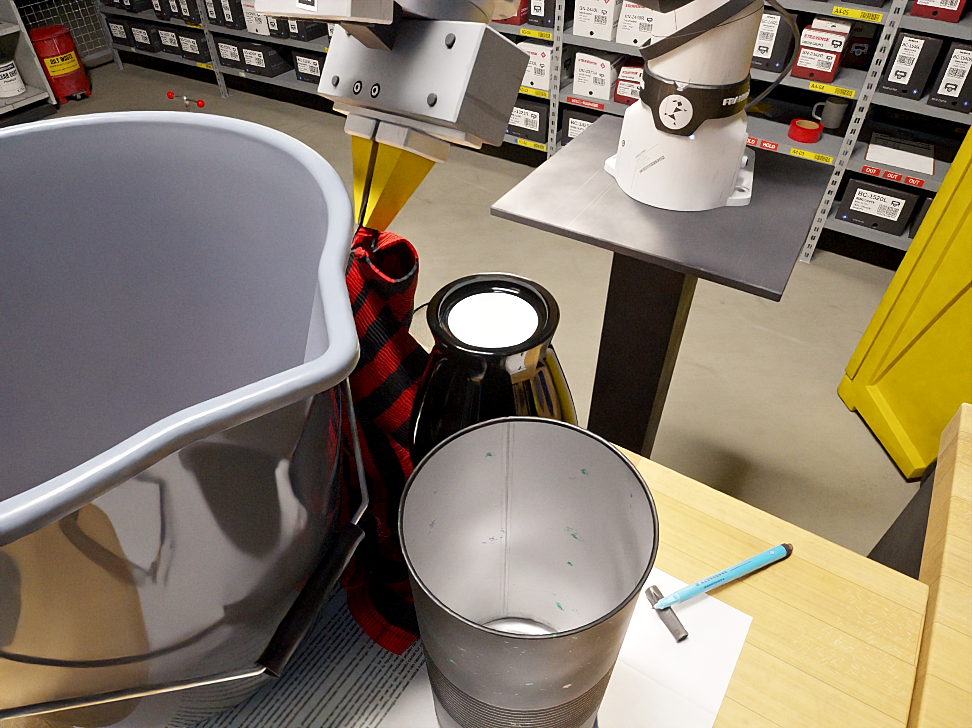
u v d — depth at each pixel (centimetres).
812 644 40.1
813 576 43.7
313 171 29.8
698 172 70.8
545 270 239.2
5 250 37.0
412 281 38.1
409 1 31.4
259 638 31.5
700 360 201.6
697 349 205.5
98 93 394.1
